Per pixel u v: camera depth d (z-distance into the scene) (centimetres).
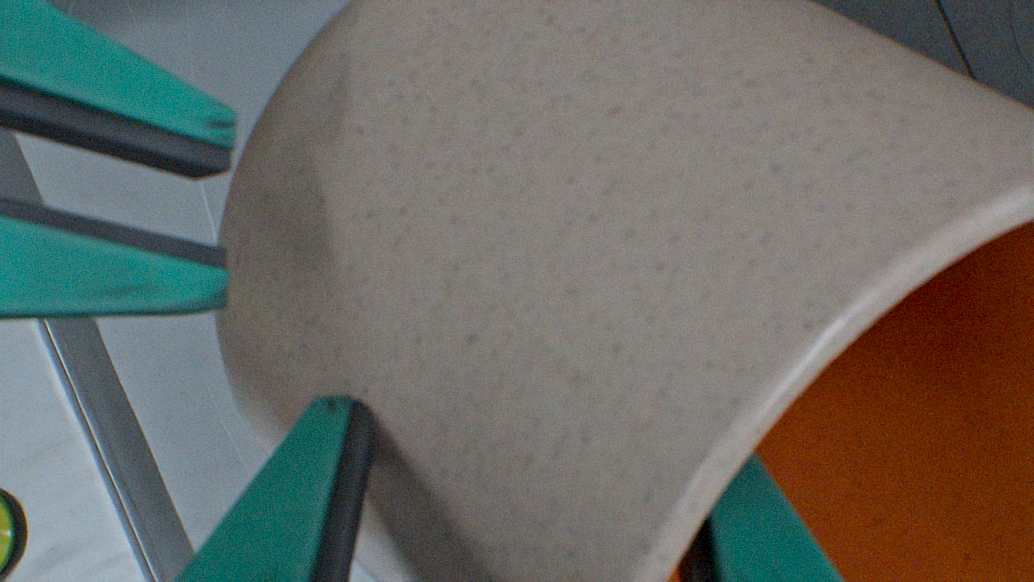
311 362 14.7
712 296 11.5
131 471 49.1
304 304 14.7
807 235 11.4
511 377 12.5
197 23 50.4
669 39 13.5
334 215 14.4
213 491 49.2
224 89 50.3
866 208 11.5
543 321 12.4
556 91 13.4
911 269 11.0
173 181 49.9
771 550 11.7
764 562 11.5
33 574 48.5
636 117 12.9
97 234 12.0
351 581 49.2
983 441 17.8
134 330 49.5
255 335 15.6
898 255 11.1
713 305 11.5
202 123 12.8
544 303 12.4
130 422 49.2
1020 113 12.9
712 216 11.9
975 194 11.4
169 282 12.5
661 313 11.7
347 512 12.4
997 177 11.6
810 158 12.0
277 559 11.4
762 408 10.9
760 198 11.8
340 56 15.0
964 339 17.9
